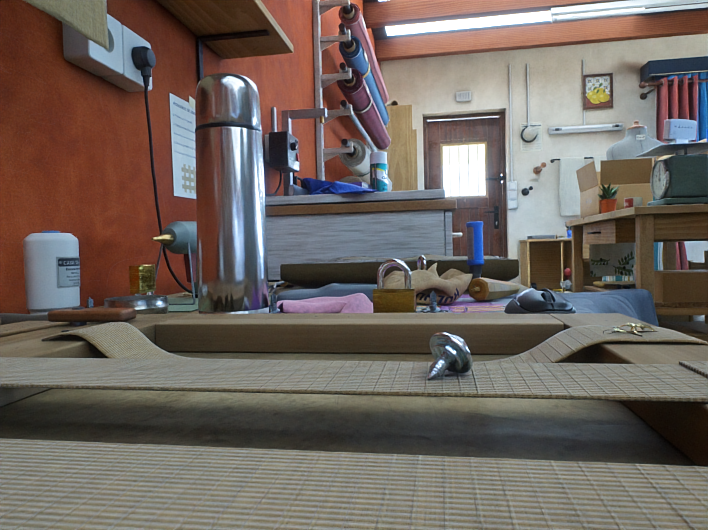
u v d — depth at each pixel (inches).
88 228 32.02
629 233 90.52
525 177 195.13
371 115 114.79
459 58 197.90
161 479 4.51
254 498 4.11
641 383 7.23
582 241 119.08
